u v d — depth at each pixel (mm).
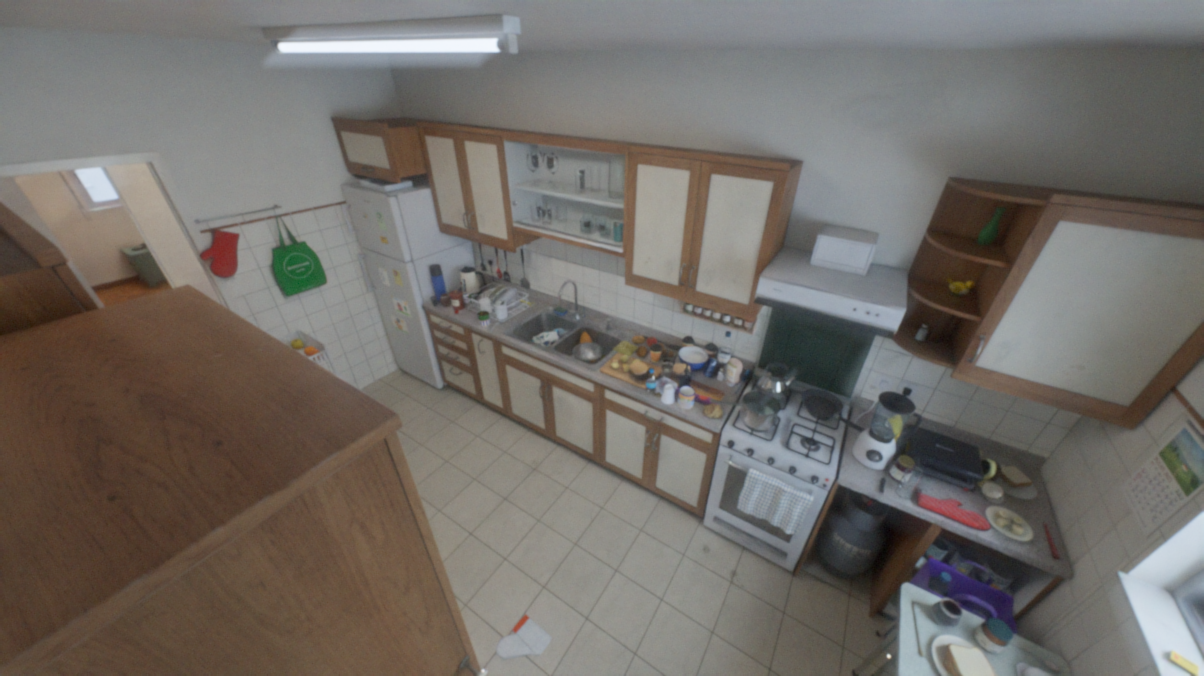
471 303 3342
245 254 2778
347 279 3391
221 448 530
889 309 1673
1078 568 1595
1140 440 1510
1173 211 1262
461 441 3270
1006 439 2072
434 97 3100
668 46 1885
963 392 2082
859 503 2339
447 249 3377
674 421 2411
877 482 1939
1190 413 1349
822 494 2048
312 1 891
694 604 2298
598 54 2311
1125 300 1408
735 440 2200
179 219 2495
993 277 1680
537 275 3352
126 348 710
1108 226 1350
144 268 5274
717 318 2559
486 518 2710
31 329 753
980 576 1913
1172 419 1409
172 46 2249
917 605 1625
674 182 2068
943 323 1901
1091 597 1491
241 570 478
